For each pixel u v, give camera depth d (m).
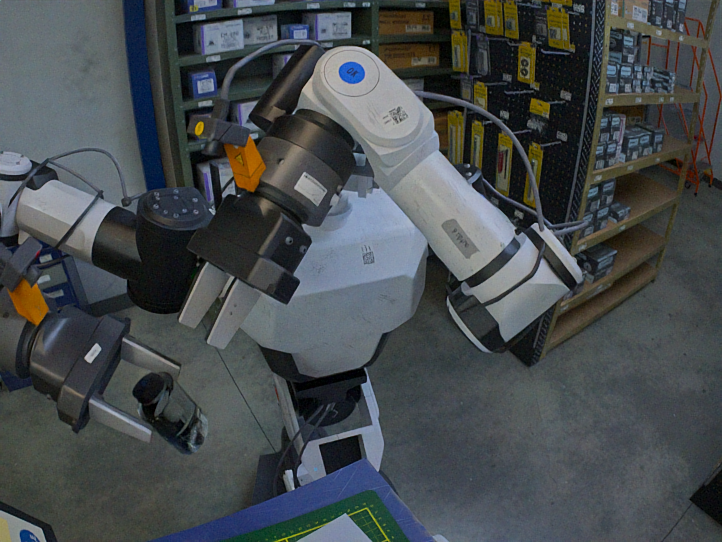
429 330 2.323
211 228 0.428
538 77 1.587
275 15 1.940
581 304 2.333
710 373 1.898
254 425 1.831
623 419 1.755
